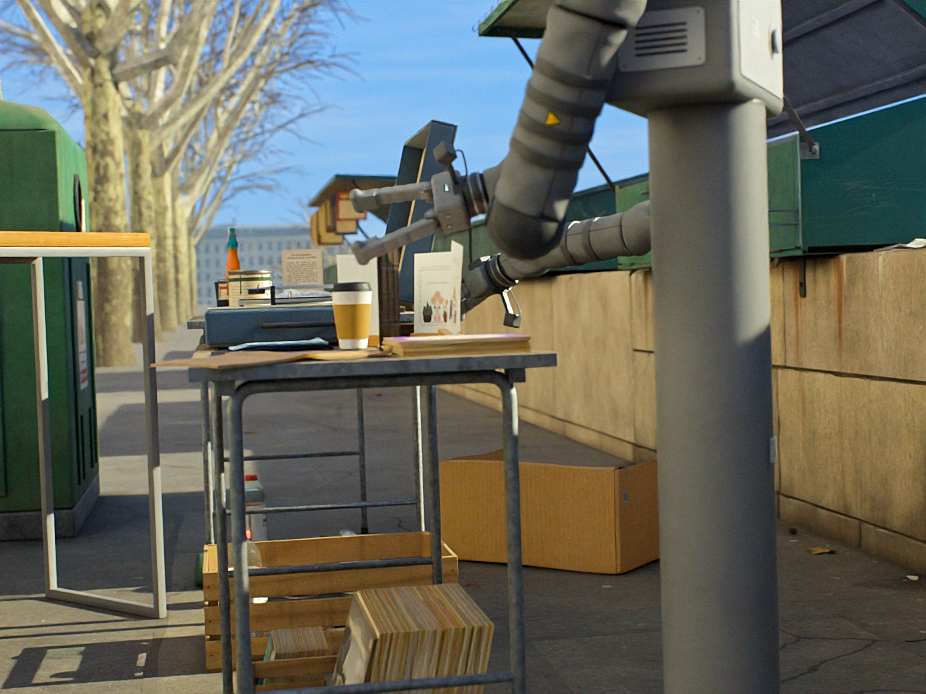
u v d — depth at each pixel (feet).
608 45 5.302
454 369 6.295
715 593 5.806
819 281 14.623
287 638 8.574
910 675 9.402
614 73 5.591
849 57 16.475
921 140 14.329
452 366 6.293
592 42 5.275
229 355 6.662
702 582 5.822
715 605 5.808
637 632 10.816
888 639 10.353
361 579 10.214
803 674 9.512
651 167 5.945
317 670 7.808
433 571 9.453
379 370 6.236
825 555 13.614
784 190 14.515
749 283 5.790
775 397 15.911
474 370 6.459
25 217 15.949
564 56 5.316
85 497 17.494
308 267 14.392
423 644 6.781
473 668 6.832
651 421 20.500
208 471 11.526
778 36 6.045
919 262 12.539
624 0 5.206
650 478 13.455
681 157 5.783
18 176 15.924
